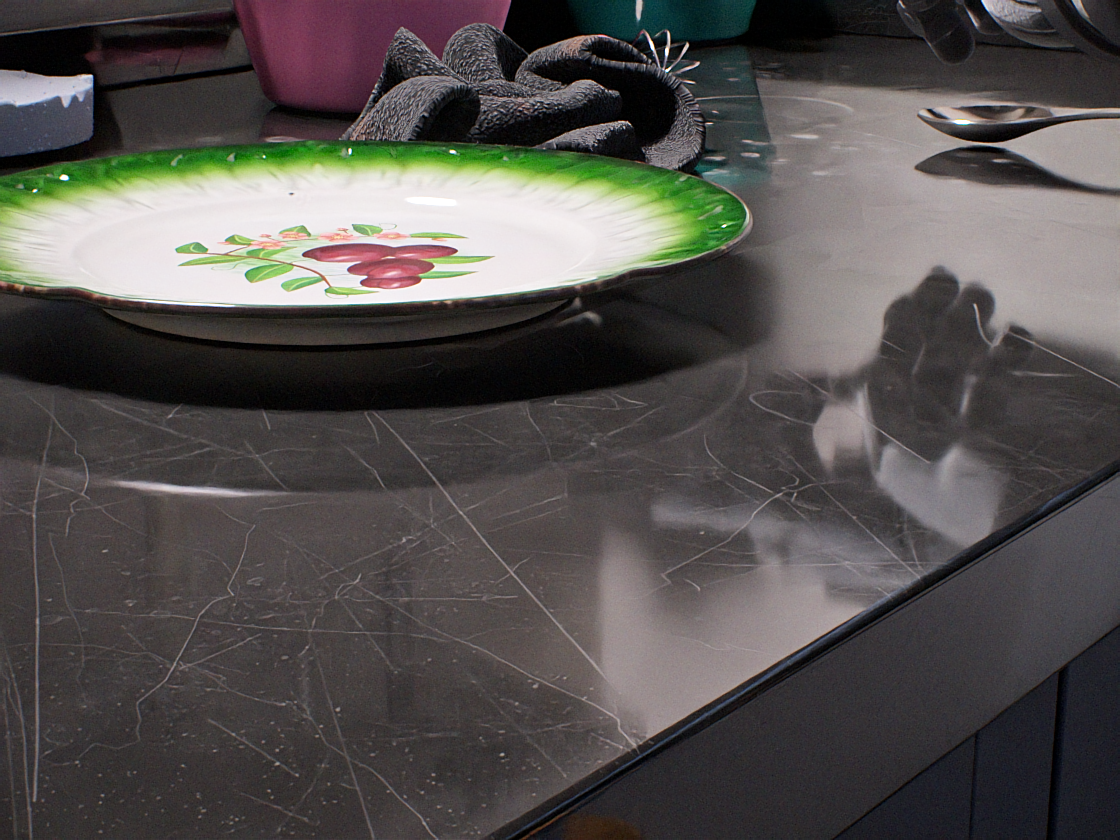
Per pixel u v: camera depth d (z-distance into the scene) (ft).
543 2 3.969
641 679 1.105
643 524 1.333
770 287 1.952
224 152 2.233
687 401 1.596
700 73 3.350
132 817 0.958
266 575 1.247
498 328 1.805
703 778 1.071
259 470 1.435
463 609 1.197
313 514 1.350
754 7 3.744
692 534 1.316
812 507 1.365
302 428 1.527
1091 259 2.067
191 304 1.577
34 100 2.537
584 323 1.822
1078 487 1.410
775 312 1.861
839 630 1.172
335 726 1.050
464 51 2.635
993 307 1.880
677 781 1.051
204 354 1.721
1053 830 1.657
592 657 1.132
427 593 1.220
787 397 1.607
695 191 2.032
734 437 1.509
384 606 1.201
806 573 1.252
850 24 3.858
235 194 2.144
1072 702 1.636
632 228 1.968
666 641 1.153
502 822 0.954
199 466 1.443
